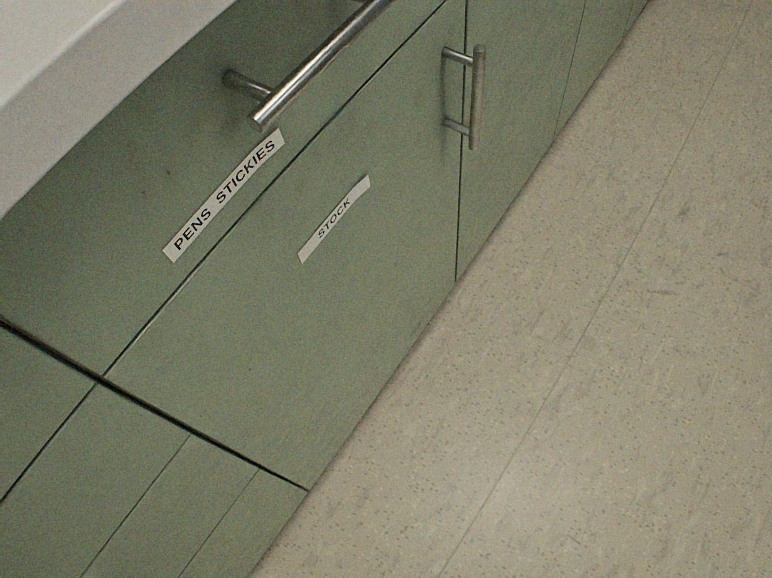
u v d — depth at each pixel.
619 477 0.940
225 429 0.516
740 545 0.863
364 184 0.505
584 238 1.163
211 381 0.451
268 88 0.289
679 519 0.896
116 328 0.323
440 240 0.807
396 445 1.004
